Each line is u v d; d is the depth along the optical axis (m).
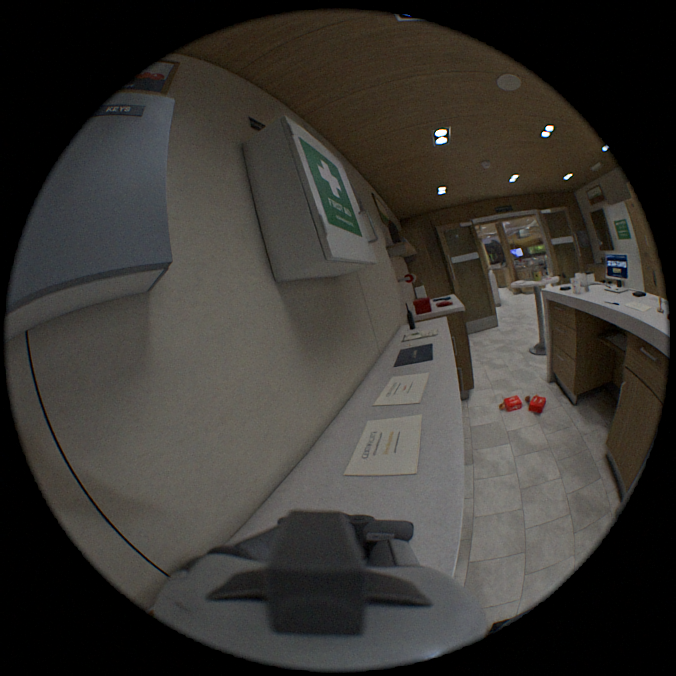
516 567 0.369
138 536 0.139
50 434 0.081
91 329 0.178
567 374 1.182
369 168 1.846
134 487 0.178
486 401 1.832
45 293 0.074
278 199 0.488
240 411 0.398
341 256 0.523
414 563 0.055
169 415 0.272
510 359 2.375
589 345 0.945
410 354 1.038
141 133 0.134
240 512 0.322
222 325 0.401
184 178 0.323
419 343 1.173
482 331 3.813
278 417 0.483
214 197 0.401
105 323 0.200
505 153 1.433
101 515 0.104
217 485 0.305
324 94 0.749
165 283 0.300
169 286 0.307
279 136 0.431
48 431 0.080
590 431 0.766
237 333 0.431
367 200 1.829
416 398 0.634
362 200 1.647
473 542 0.665
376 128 1.183
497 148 1.363
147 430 0.232
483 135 1.175
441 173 2.102
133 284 0.211
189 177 0.334
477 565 0.516
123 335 0.226
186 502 0.242
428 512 0.263
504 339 3.047
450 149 1.519
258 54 0.316
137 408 0.227
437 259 4.010
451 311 1.885
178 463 0.259
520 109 0.597
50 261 0.071
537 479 0.795
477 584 0.405
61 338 0.129
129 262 0.169
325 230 0.465
